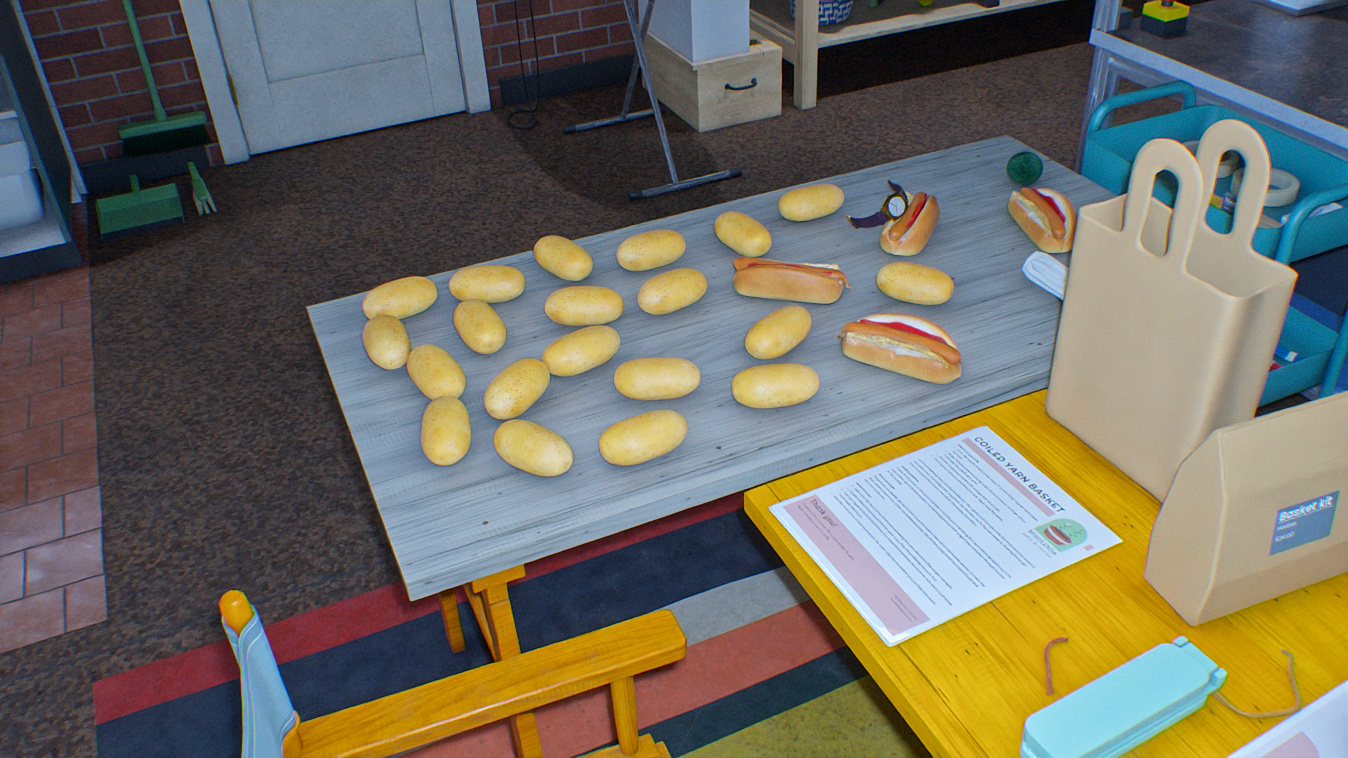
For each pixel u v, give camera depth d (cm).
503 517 123.4
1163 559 105.5
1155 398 114.1
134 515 238.8
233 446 257.0
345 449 254.5
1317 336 196.3
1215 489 96.5
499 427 130.0
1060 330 124.1
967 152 194.6
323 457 252.5
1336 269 237.2
